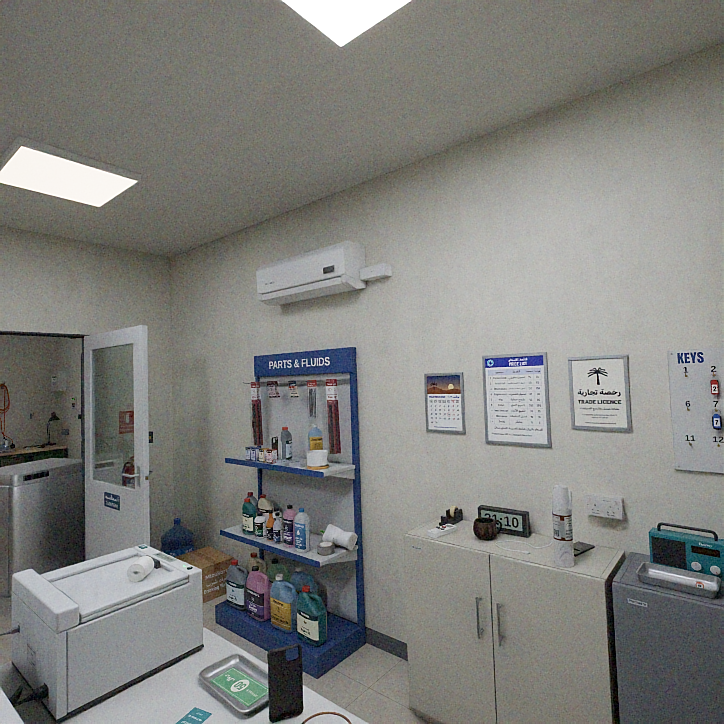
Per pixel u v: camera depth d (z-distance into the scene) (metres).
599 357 2.025
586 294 2.073
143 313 4.272
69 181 2.680
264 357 3.444
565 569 1.783
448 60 1.824
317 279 2.898
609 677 1.661
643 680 1.593
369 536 2.856
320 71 1.864
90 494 3.731
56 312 3.730
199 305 4.149
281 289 3.132
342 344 3.023
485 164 2.394
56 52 1.710
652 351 1.907
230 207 3.274
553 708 1.783
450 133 2.374
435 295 2.576
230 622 3.049
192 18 1.572
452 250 2.511
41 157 2.392
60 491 3.963
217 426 3.939
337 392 2.888
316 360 3.089
